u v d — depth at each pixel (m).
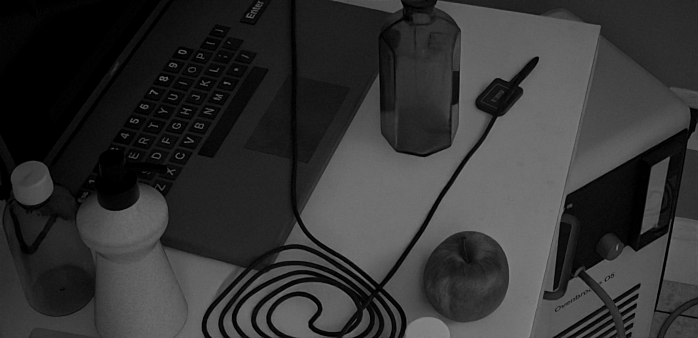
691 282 2.303
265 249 1.117
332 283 1.098
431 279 1.063
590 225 1.773
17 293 1.105
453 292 1.054
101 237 0.973
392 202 1.174
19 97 1.114
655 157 1.746
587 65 1.288
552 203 1.177
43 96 1.144
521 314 1.103
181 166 1.173
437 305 1.070
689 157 2.109
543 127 1.234
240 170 1.171
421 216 1.164
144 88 1.234
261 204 1.148
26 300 1.101
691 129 2.004
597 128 1.727
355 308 1.103
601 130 1.725
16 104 1.111
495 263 1.062
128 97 1.227
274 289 1.113
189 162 1.177
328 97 1.229
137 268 1.007
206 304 1.102
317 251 1.122
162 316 1.043
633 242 1.857
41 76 1.138
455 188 1.185
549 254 1.144
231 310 1.099
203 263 1.128
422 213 1.167
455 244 1.068
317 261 1.132
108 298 1.025
